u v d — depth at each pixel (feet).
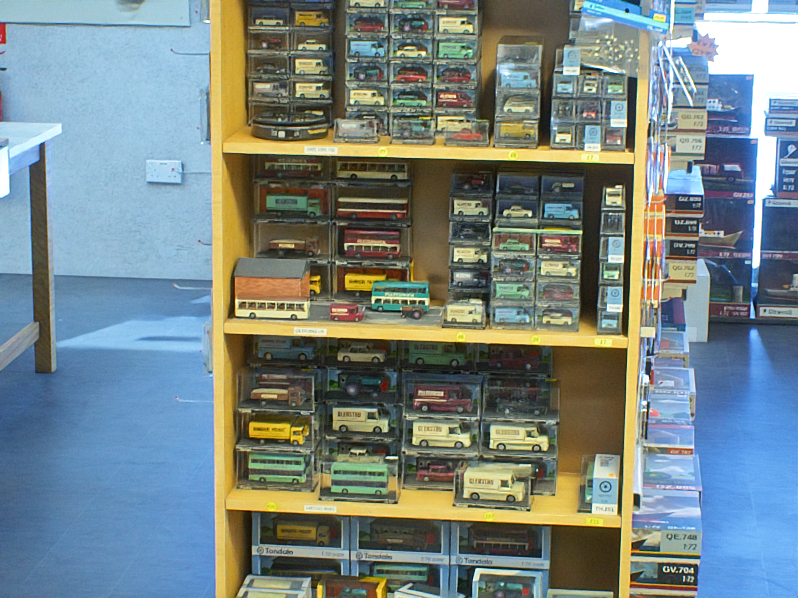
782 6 24.771
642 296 13.438
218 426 12.812
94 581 16.329
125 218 27.505
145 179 27.356
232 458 13.132
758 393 22.144
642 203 12.204
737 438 20.456
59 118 27.307
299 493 13.065
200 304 26.098
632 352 12.409
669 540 13.813
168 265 27.580
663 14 11.916
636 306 12.344
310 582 13.478
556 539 13.669
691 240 19.995
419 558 13.488
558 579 13.729
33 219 22.298
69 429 20.519
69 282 27.308
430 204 13.270
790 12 24.779
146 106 27.137
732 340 24.502
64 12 26.925
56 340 24.148
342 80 13.159
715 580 16.499
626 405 12.485
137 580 16.362
